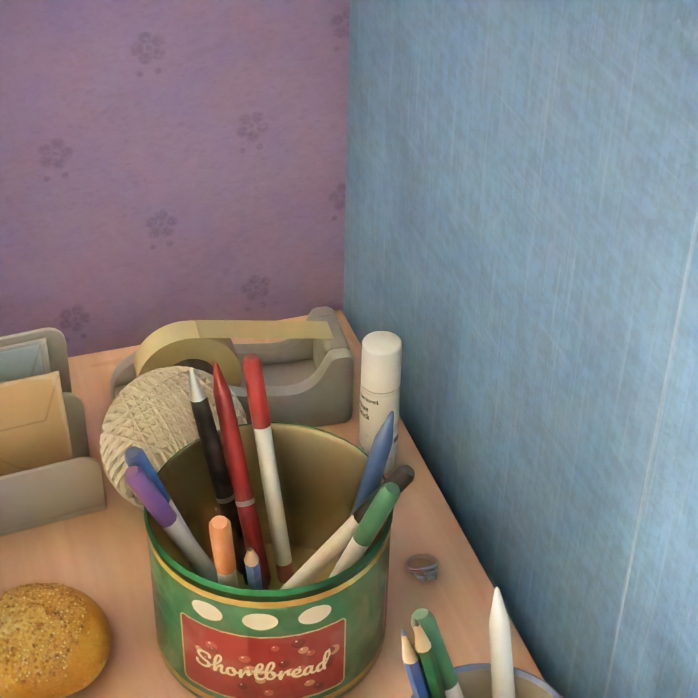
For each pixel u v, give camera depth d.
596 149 0.642
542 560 0.795
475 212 0.798
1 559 0.844
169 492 0.783
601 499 0.704
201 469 0.799
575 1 0.637
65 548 0.852
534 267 0.733
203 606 0.716
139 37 0.917
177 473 0.784
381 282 0.992
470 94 0.774
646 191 0.605
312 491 0.824
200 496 0.810
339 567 0.737
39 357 0.876
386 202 0.949
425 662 0.628
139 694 0.768
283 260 1.055
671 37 0.563
